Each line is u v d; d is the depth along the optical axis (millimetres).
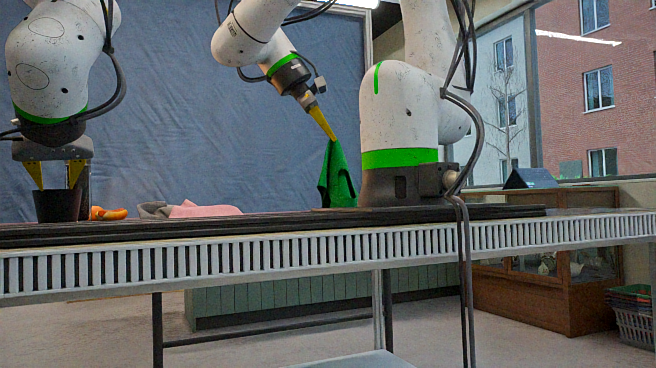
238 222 596
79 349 2966
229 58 1072
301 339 3013
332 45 2093
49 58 626
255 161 1923
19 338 3276
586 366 2370
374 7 4444
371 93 776
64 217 925
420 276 4019
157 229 560
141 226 550
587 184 3089
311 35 2059
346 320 2117
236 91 1914
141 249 514
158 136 1784
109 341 3123
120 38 1750
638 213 835
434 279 4073
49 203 910
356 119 2129
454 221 722
